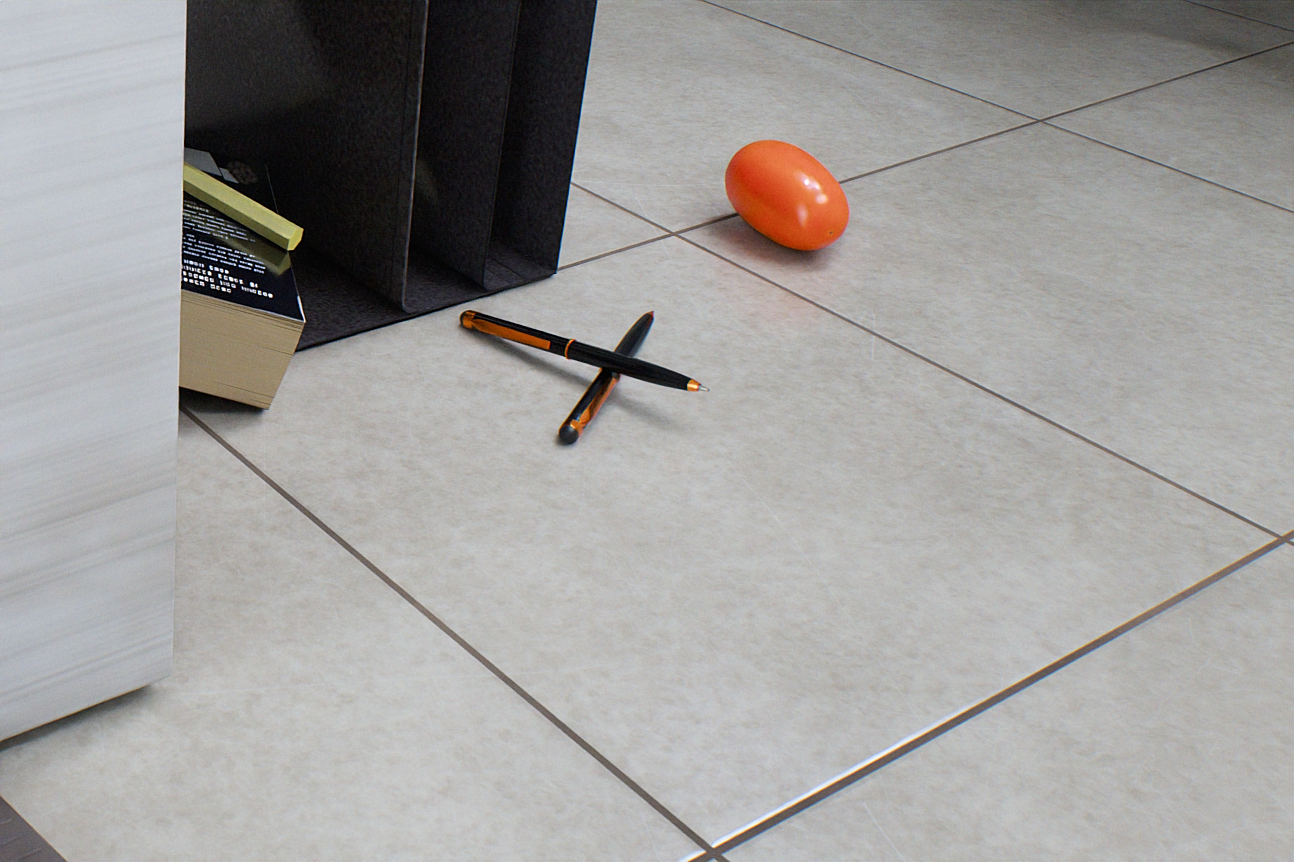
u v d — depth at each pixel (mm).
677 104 1114
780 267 904
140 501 569
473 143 859
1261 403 773
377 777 574
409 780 572
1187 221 947
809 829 547
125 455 558
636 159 1034
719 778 569
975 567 668
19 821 534
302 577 673
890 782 565
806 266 904
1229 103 1106
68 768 581
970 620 639
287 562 682
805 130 1072
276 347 765
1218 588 652
